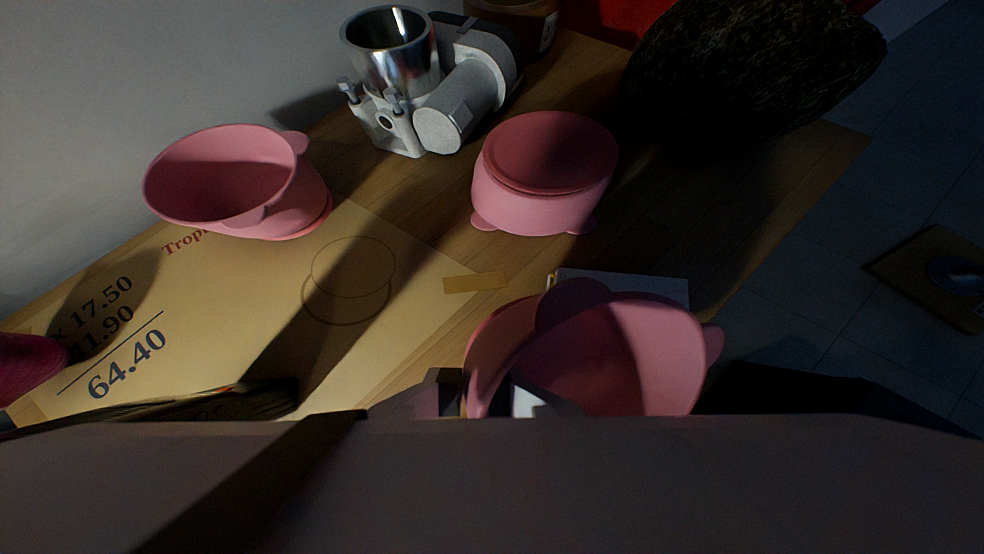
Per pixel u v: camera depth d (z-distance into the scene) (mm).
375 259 199
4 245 180
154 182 169
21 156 157
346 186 222
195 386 177
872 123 1145
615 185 209
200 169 190
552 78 249
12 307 208
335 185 223
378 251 201
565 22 336
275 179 212
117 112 169
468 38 179
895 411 540
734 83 159
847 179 1067
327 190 219
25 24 128
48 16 130
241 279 200
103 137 173
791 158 209
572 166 154
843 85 147
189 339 187
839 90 149
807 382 657
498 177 152
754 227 193
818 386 632
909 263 930
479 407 68
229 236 212
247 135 184
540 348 125
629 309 115
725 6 139
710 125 190
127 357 186
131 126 178
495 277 190
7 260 186
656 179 209
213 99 195
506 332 83
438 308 185
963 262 912
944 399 817
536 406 64
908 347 866
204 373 179
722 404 777
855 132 214
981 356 848
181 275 204
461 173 220
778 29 139
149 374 181
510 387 81
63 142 163
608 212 202
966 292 883
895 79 1213
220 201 204
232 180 209
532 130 164
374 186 221
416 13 163
